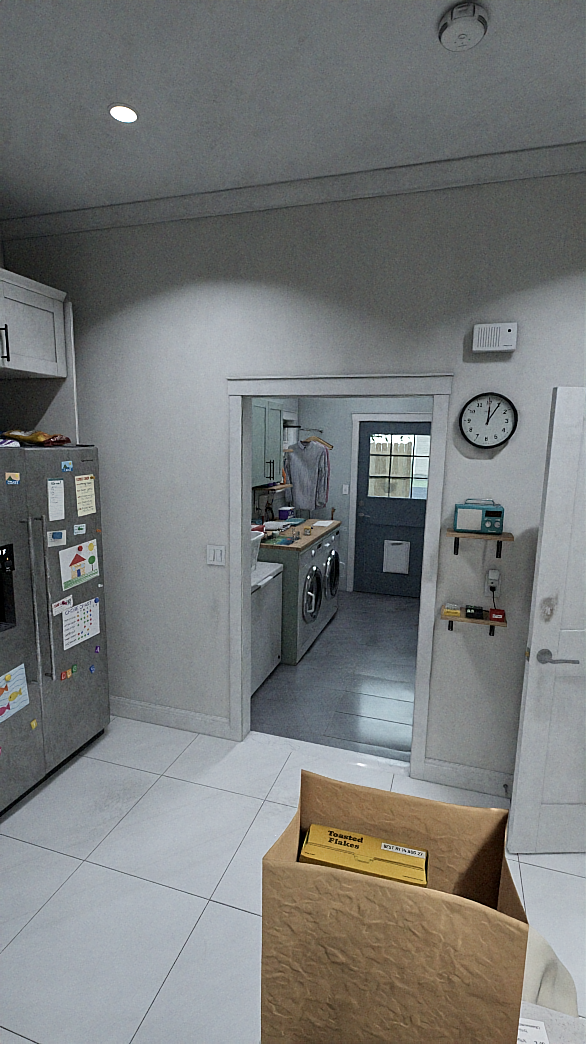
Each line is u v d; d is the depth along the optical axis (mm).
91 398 3048
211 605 3019
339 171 2355
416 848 782
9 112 1974
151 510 3043
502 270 2300
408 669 4132
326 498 5579
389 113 1931
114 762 2876
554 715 2187
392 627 5057
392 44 1595
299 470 5525
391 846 785
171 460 2951
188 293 2764
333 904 666
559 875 2184
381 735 3196
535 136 2056
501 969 610
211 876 2142
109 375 2988
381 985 666
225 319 2724
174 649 3146
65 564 2659
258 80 1768
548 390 2318
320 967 687
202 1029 1588
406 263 2415
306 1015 705
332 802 840
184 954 1817
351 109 1912
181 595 3071
